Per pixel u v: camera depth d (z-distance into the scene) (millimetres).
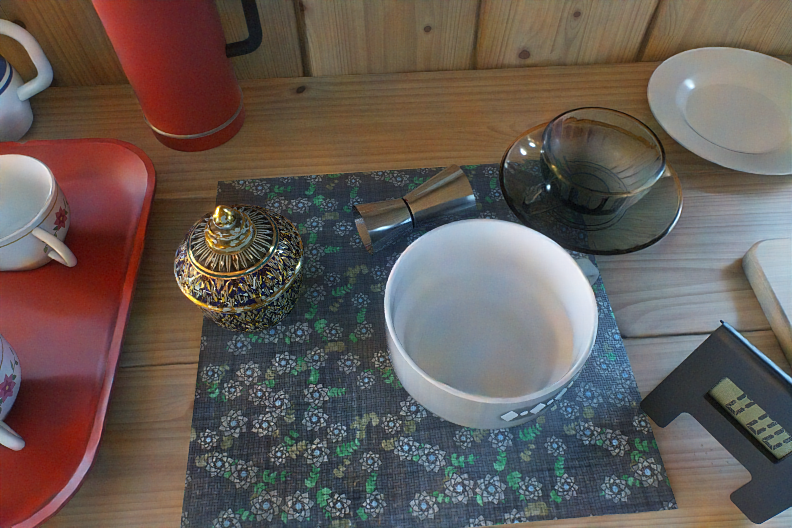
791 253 437
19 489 362
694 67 561
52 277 446
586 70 580
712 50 570
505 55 575
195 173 507
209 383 399
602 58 585
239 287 358
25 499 357
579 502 356
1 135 508
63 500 333
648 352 413
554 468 367
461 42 564
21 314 429
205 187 498
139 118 545
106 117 545
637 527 350
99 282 444
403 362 323
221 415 387
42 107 553
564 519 353
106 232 470
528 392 380
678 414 367
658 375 403
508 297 407
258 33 468
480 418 323
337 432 380
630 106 551
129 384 401
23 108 515
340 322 424
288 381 399
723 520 353
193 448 375
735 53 568
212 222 356
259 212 381
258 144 526
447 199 438
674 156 516
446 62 579
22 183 452
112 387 372
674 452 375
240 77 577
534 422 383
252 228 362
